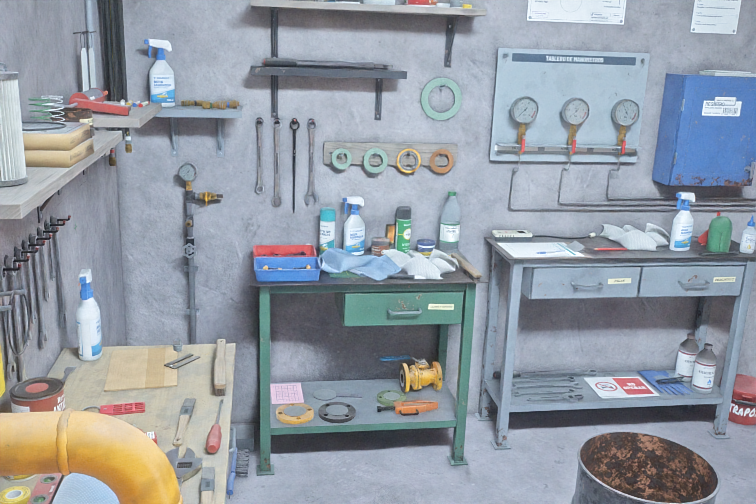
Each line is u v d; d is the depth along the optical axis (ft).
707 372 10.980
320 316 10.809
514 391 10.881
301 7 9.005
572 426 11.343
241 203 10.197
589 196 10.925
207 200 9.957
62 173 4.532
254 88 9.813
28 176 4.398
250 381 10.921
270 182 10.178
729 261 10.413
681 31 10.460
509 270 11.054
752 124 10.426
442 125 10.317
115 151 9.733
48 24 6.639
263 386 9.498
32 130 4.745
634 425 11.443
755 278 11.712
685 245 10.440
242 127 9.925
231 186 10.114
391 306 9.455
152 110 7.432
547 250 10.192
